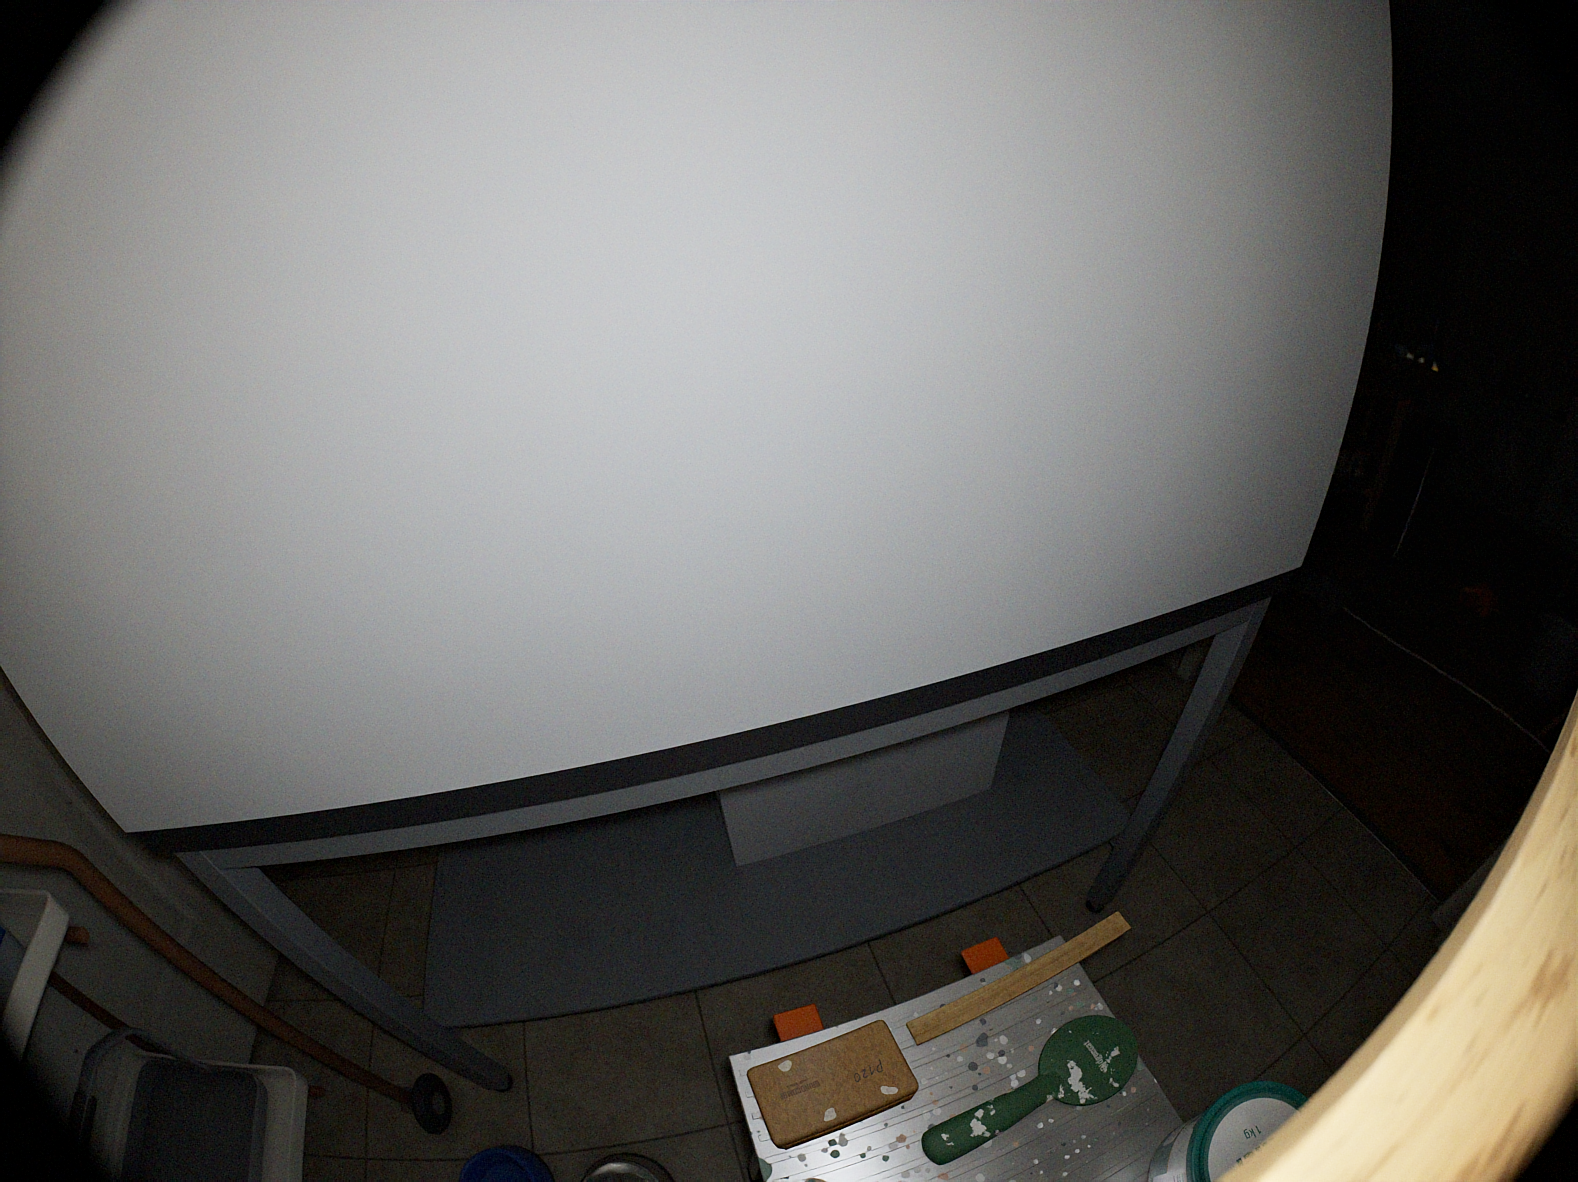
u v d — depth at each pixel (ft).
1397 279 7.205
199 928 1.950
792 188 0.717
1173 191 0.860
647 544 0.932
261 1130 1.073
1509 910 0.172
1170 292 0.975
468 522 0.815
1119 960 2.699
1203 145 0.819
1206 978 2.486
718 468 0.904
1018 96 0.711
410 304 0.635
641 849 2.746
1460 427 8.467
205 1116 1.022
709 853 2.730
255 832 0.963
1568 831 0.190
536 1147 1.930
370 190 0.537
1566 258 4.884
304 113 0.444
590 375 0.771
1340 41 0.715
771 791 2.438
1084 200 0.833
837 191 0.735
